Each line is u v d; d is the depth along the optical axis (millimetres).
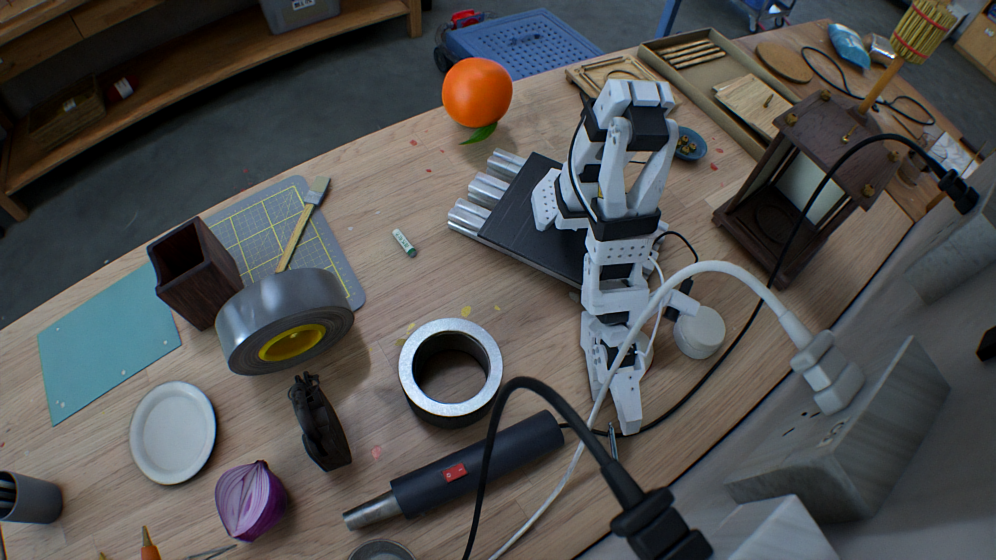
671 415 505
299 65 1990
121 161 1669
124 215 1534
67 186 1593
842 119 491
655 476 471
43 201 1549
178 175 1639
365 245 587
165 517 407
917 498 117
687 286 463
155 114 1815
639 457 481
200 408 463
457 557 422
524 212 580
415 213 615
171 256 479
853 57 975
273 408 480
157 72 1717
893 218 696
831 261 631
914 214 739
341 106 1852
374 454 467
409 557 401
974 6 3008
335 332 483
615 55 830
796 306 586
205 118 1802
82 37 1188
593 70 759
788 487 171
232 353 391
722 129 752
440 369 517
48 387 453
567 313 560
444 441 479
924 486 119
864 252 648
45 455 414
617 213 384
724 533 149
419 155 666
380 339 529
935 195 780
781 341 559
